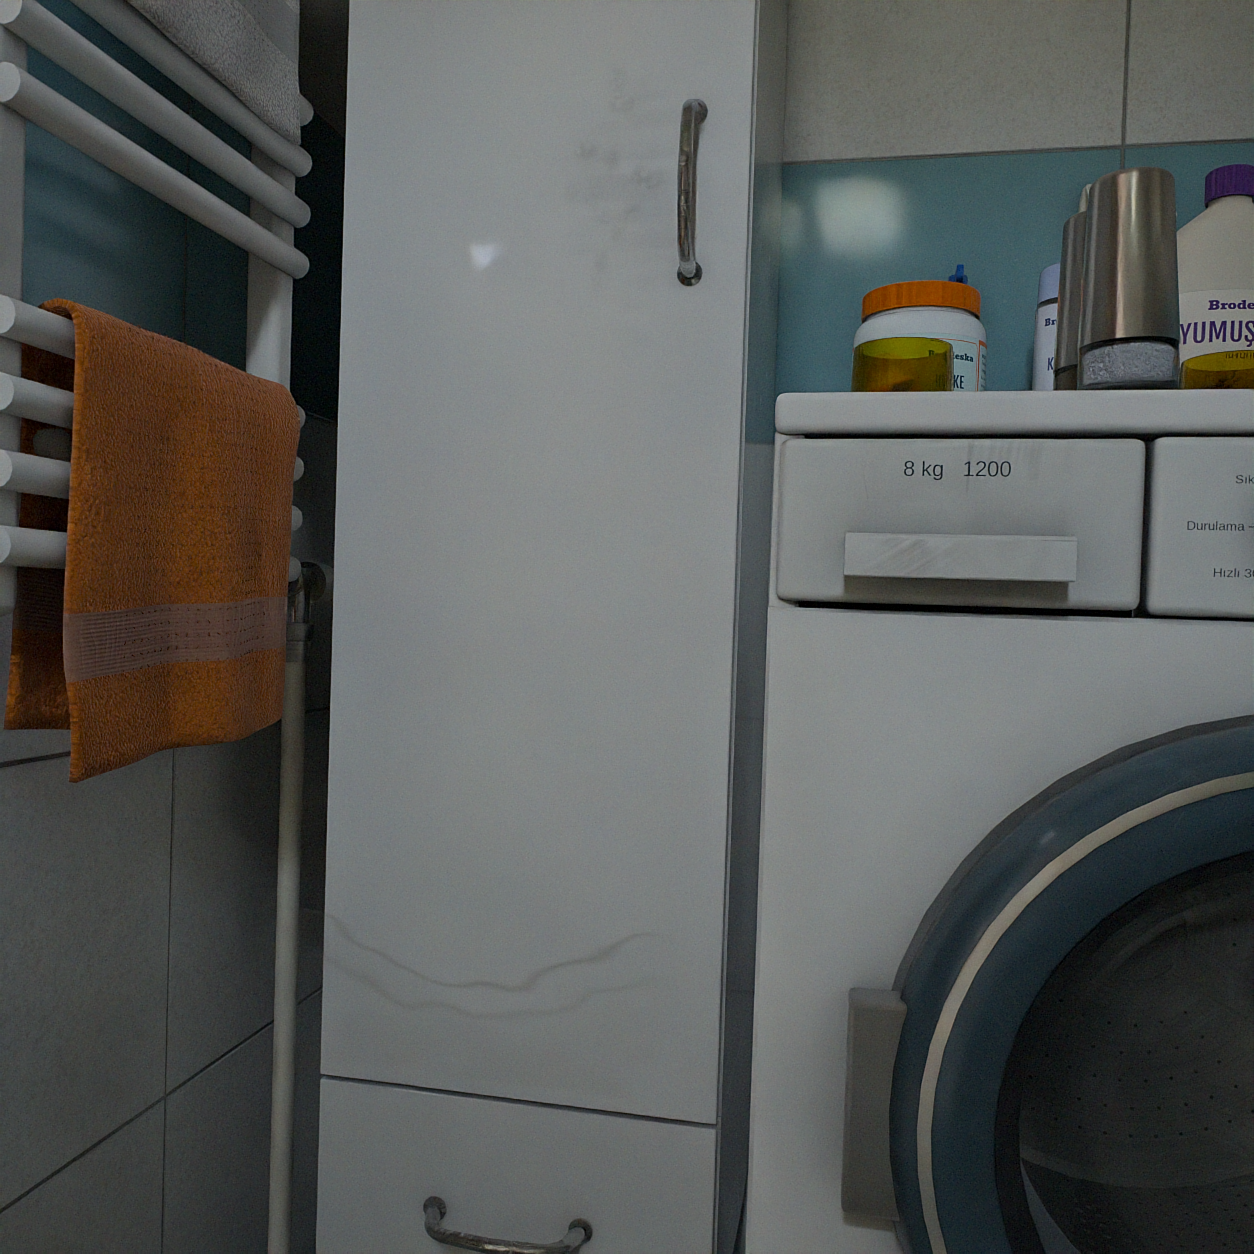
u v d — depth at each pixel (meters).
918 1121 0.582
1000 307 1.137
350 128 0.937
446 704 0.926
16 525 0.623
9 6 0.595
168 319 0.873
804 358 1.179
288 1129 0.969
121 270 0.816
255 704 0.825
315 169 1.095
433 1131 0.934
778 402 0.636
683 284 0.878
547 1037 0.912
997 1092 0.578
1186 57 1.098
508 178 0.909
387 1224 0.943
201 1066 0.955
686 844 0.886
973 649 0.616
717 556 0.877
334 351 1.148
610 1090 0.901
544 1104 0.920
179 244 0.883
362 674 0.941
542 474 0.906
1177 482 0.589
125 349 0.674
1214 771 0.552
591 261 0.895
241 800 1.003
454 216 0.919
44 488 0.628
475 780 0.922
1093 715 0.603
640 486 0.889
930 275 1.151
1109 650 0.601
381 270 0.933
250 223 0.822
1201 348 0.932
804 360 1.179
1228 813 0.547
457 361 0.920
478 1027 0.924
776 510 0.642
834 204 1.170
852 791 0.631
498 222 0.911
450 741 0.926
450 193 0.919
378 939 0.941
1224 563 0.585
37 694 0.665
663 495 0.886
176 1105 0.921
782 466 0.634
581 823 0.903
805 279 1.177
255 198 0.846
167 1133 0.910
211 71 0.756
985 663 0.615
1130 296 0.617
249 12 0.789
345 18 1.145
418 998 0.935
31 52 0.721
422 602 0.929
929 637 0.621
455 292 0.920
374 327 0.935
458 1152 0.929
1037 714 0.609
